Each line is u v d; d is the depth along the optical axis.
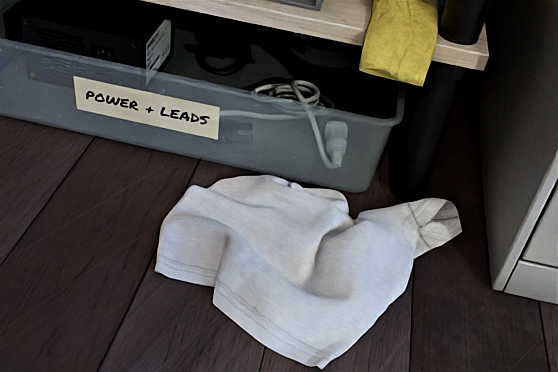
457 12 0.629
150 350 0.569
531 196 0.613
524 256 0.645
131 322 0.589
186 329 0.591
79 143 0.777
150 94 0.728
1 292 0.595
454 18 0.633
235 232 0.651
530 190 0.619
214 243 0.660
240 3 0.652
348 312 0.598
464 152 0.868
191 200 0.712
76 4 0.848
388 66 0.621
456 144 0.880
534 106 0.665
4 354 0.547
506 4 0.900
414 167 0.739
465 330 0.632
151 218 0.695
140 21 0.835
